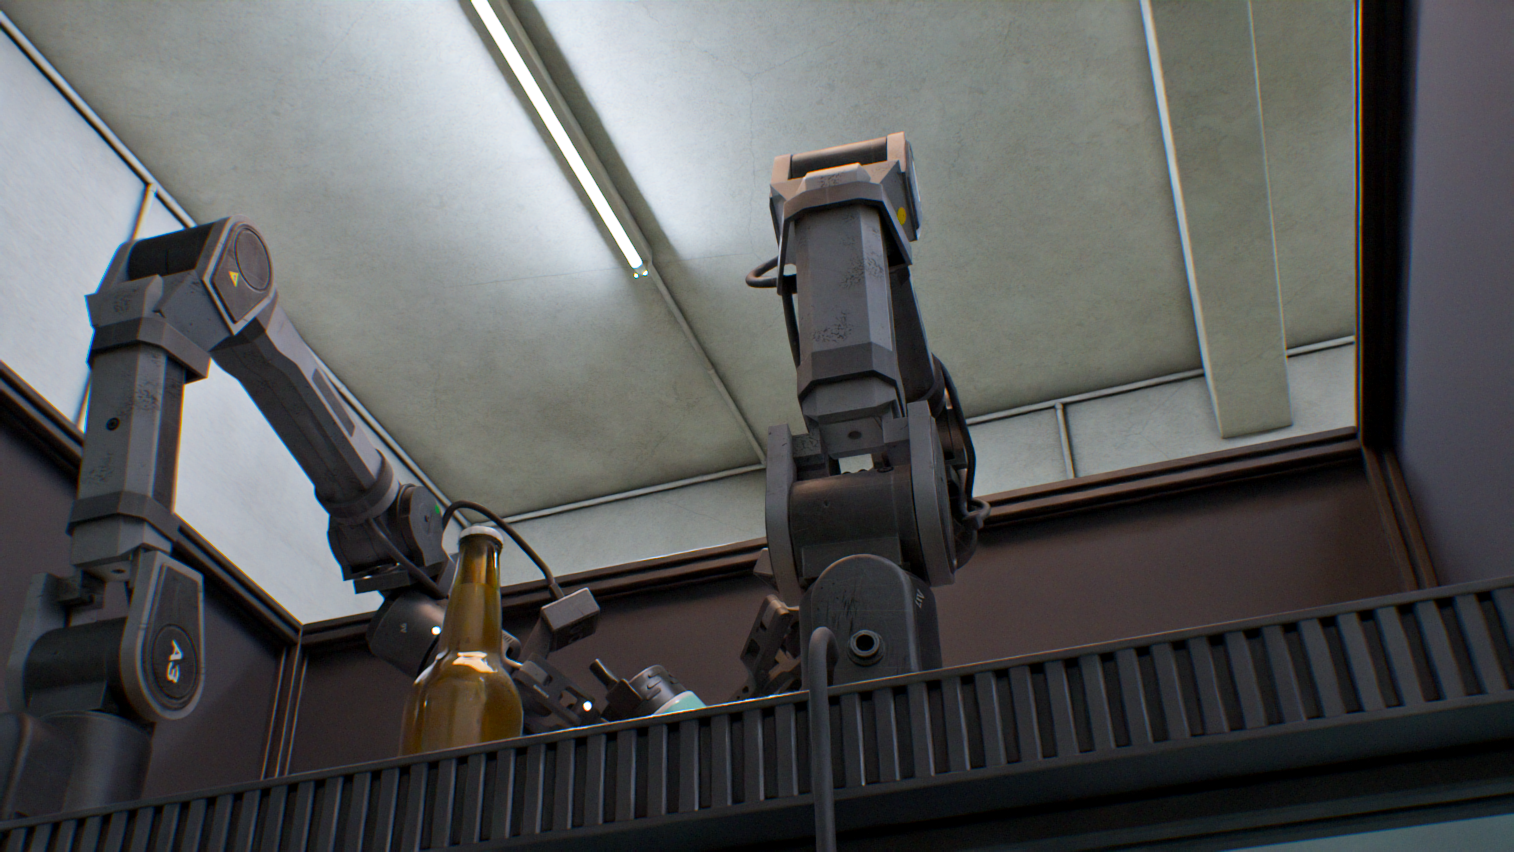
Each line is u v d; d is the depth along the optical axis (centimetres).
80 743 79.0
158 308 92.1
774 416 465.9
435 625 117.2
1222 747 51.2
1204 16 316.8
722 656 172.4
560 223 397.4
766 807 54.7
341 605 427.0
